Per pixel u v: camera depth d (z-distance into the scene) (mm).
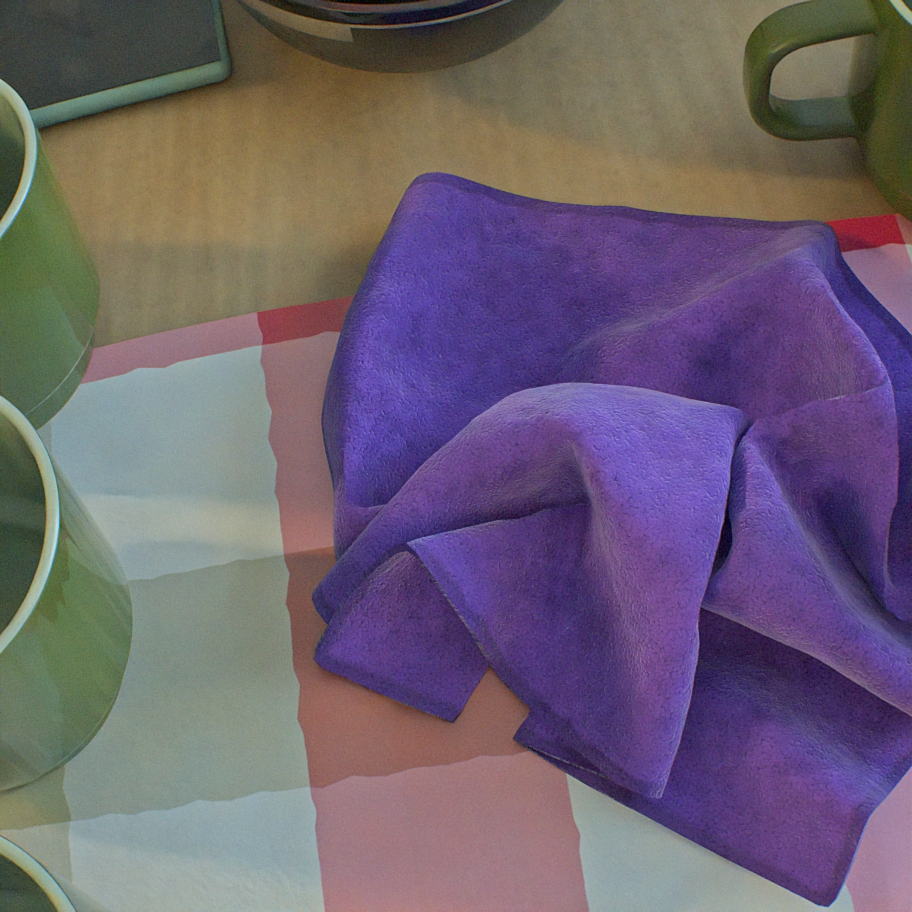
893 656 352
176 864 378
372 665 387
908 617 372
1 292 376
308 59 491
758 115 418
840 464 382
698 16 485
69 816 385
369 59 435
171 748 391
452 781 381
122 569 388
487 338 433
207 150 478
